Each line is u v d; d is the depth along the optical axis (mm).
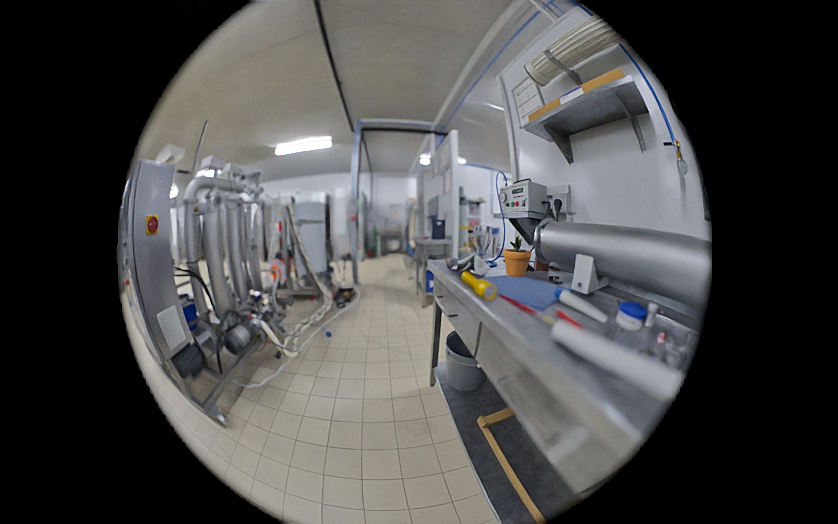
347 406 767
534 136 718
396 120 2694
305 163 4371
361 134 2829
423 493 265
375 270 4039
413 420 713
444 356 1291
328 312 1953
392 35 871
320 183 5838
